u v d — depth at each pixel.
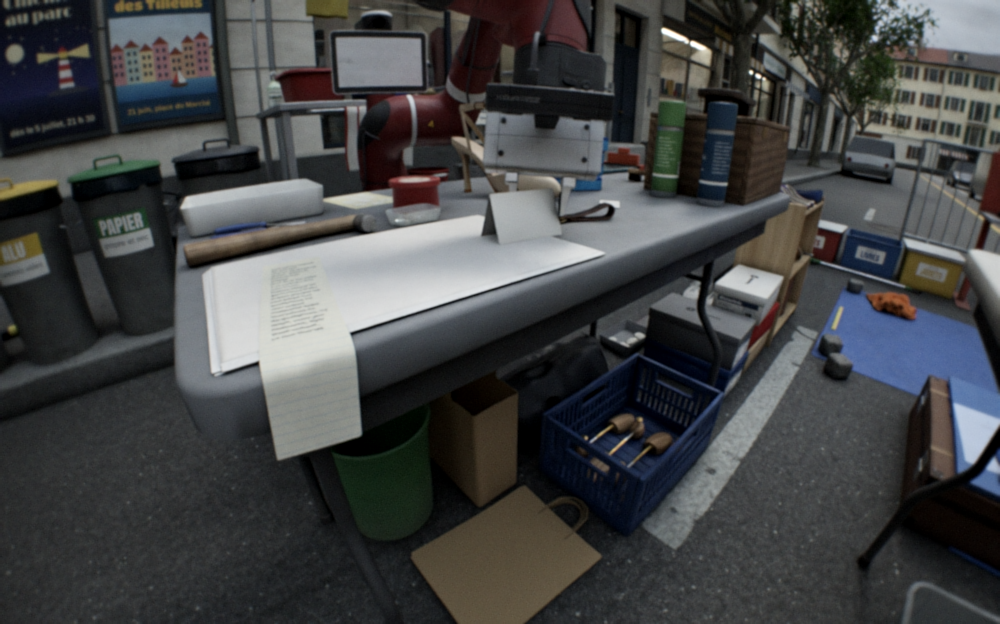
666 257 0.484
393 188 0.564
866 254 2.426
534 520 0.864
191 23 2.649
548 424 0.939
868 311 1.885
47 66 2.002
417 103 0.946
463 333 0.295
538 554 0.783
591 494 0.944
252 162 1.531
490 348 0.380
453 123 0.987
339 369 0.232
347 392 0.240
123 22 2.285
